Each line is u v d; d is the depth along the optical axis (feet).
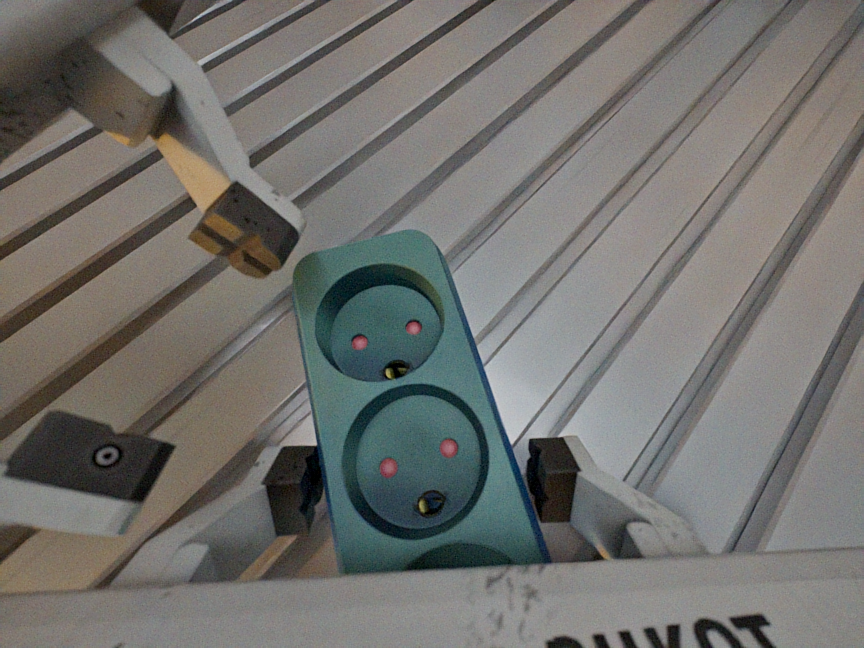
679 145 0.626
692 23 0.775
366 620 0.178
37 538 0.395
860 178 0.605
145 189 0.566
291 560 0.426
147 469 0.197
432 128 0.626
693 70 0.695
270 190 0.277
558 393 0.504
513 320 0.542
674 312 0.509
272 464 0.322
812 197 0.639
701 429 0.451
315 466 0.344
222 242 0.277
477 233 0.587
